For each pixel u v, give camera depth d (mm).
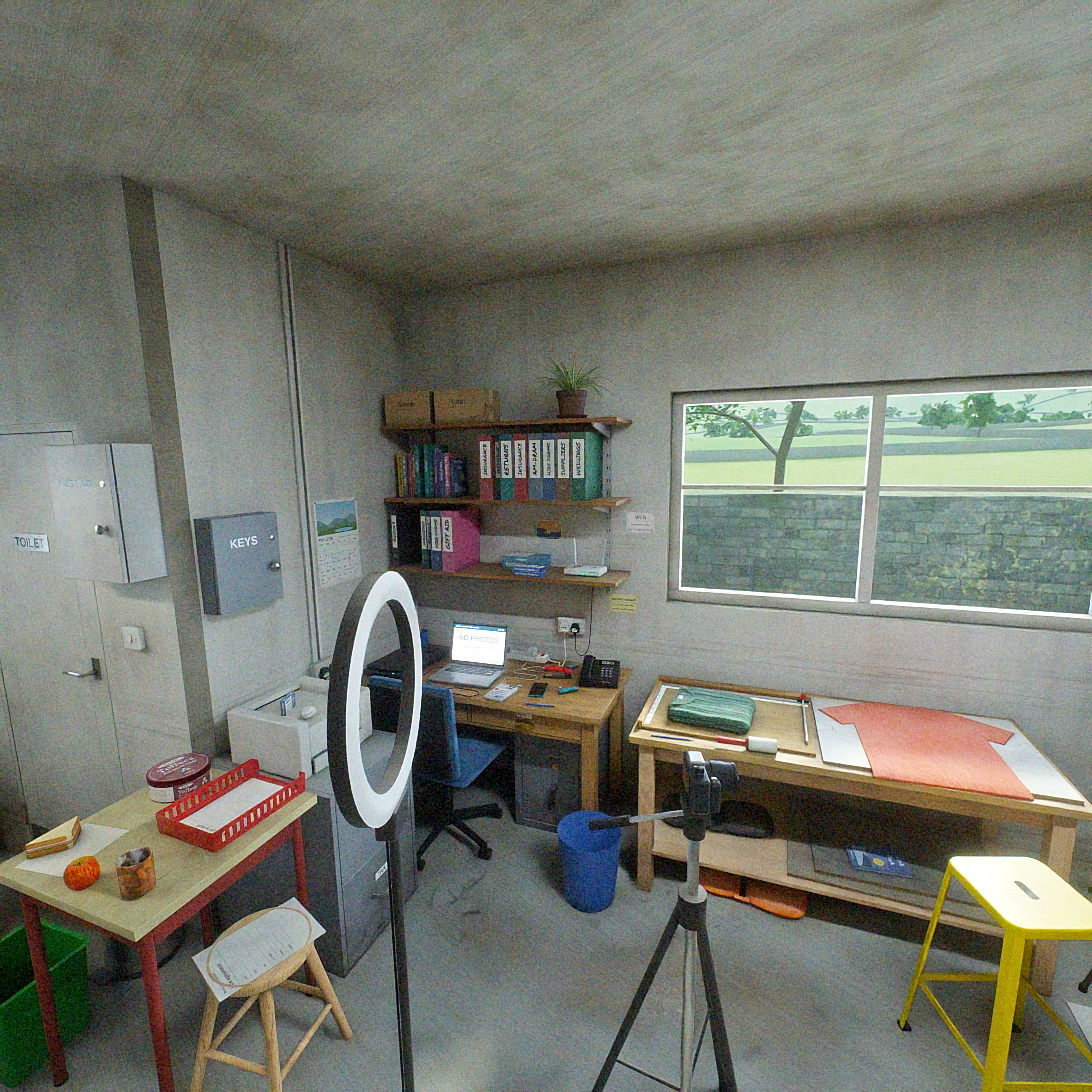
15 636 2451
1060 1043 1802
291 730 2015
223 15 1170
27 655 2440
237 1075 1741
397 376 3195
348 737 840
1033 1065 1738
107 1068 1766
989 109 1530
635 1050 1798
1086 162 1820
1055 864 1884
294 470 2535
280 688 2343
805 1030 1853
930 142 1689
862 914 2315
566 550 3074
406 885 2403
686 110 1516
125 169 1781
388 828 1056
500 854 2693
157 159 1725
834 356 2479
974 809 1963
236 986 1541
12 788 2654
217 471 2182
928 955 2122
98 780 2393
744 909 2348
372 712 2539
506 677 2911
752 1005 1940
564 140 1652
